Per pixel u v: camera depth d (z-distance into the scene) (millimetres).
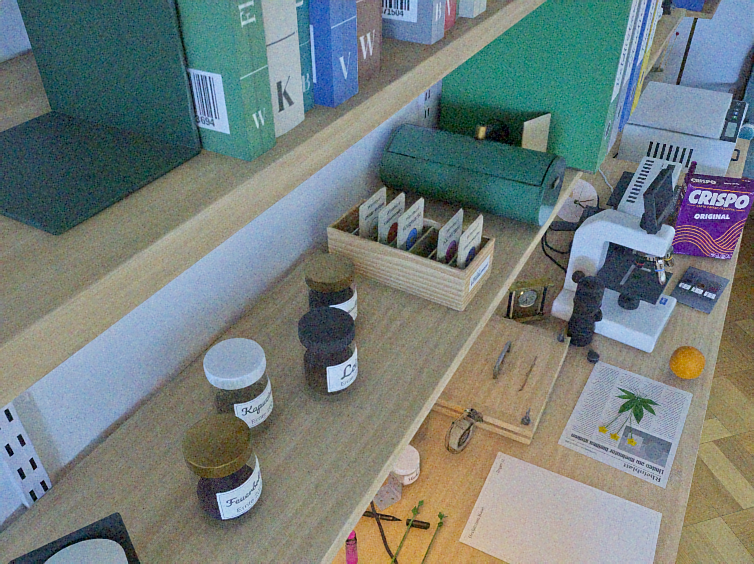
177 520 583
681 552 1900
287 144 342
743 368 2497
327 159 368
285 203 846
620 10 943
